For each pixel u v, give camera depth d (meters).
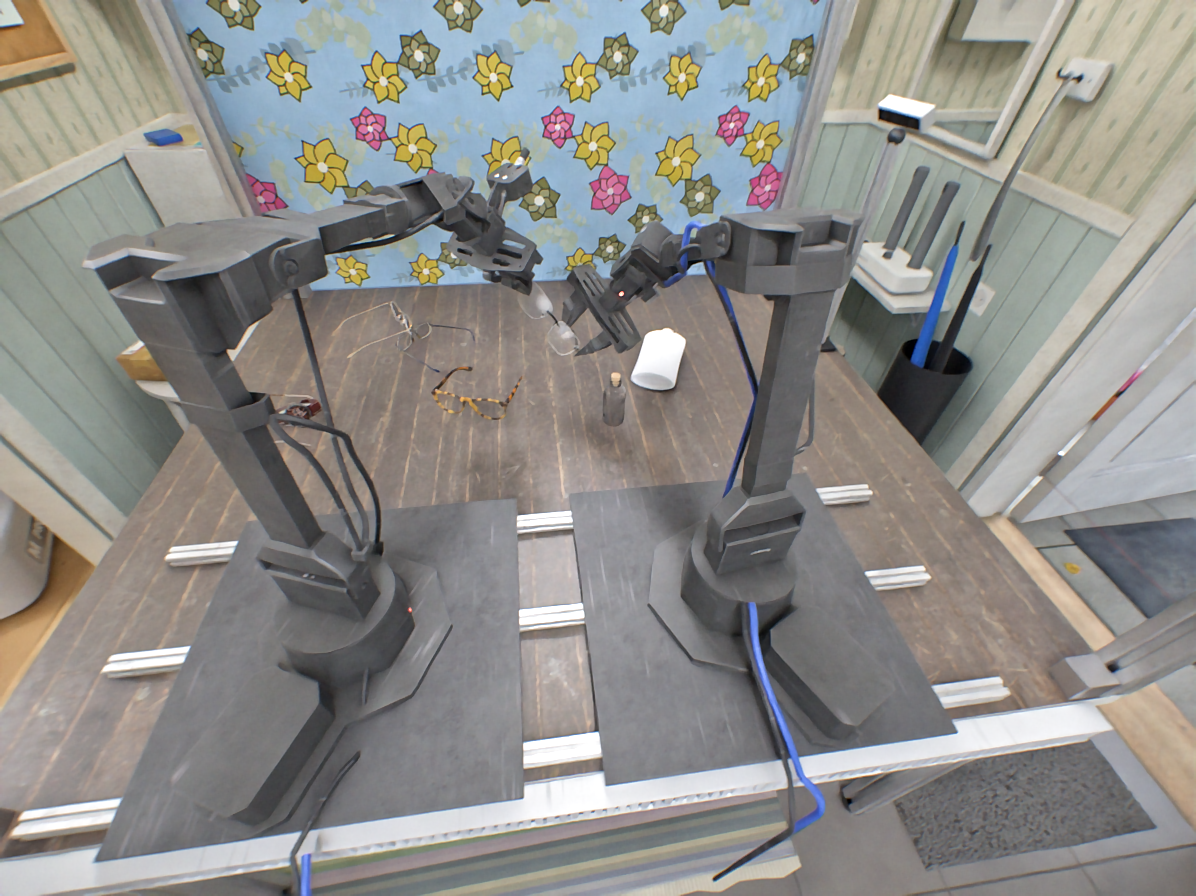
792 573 0.573
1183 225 1.043
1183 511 1.748
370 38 0.939
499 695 0.551
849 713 0.494
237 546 0.681
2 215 1.094
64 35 1.261
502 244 0.673
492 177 0.658
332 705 0.527
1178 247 1.053
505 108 1.042
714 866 1.033
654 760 0.509
